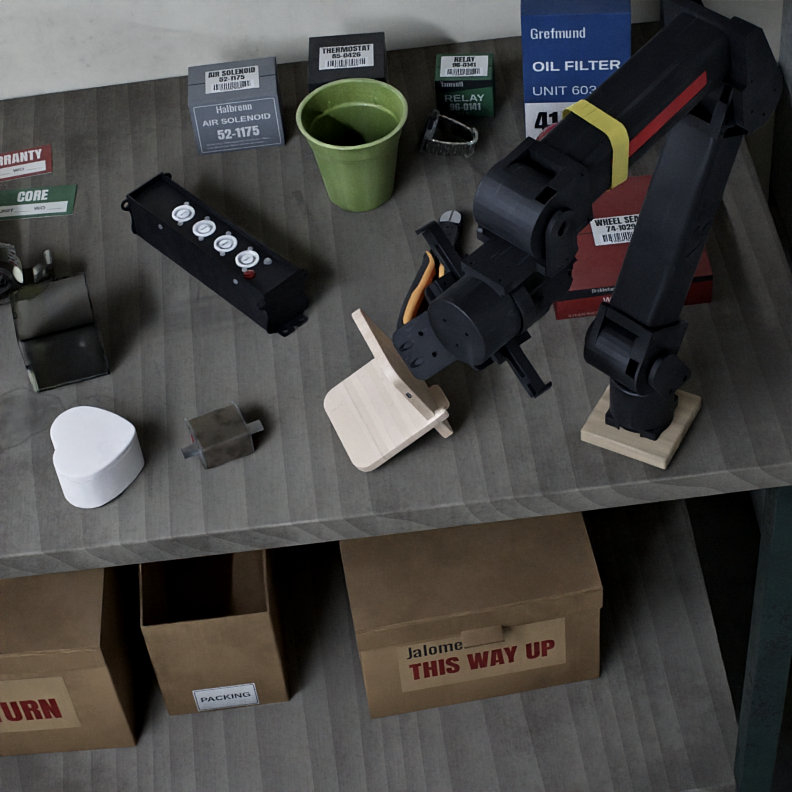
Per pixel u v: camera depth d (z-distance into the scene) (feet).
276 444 5.903
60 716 7.573
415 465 5.800
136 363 6.194
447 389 6.004
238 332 6.253
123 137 7.004
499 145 6.797
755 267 6.270
